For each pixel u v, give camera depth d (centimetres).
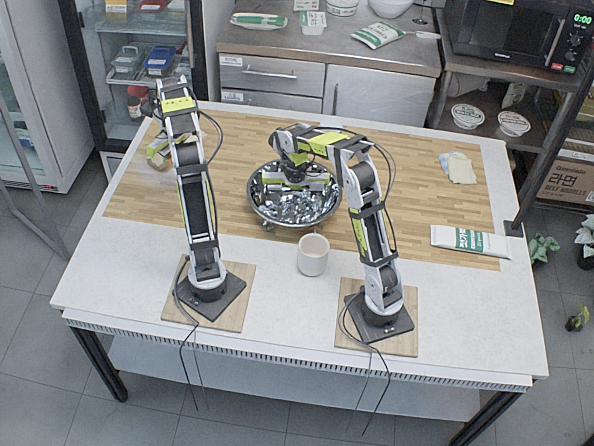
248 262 140.2
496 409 140.6
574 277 229.9
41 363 190.3
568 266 234.3
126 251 140.8
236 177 162.1
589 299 221.5
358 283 135.5
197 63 189.4
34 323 202.1
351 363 121.6
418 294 135.4
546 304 219.3
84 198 251.0
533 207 260.2
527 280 139.5
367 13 205.5
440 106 198.8
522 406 186.6
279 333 126.1
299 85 195.0
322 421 182.0
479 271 141.2
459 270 141.2
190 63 183.3
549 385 192.5
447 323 129.6
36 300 209.7
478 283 138.4
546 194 236.9
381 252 120.0
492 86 234.8
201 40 182.1
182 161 106.4
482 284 138.2
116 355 170.7
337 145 109.0
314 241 137.3
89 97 208.2
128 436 173.9
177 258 140.0
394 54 183.5
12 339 196.1
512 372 120.3
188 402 184.4
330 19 199.9
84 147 260.6
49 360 191.5
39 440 169.3
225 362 171.5
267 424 180.4
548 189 234.2
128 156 167.0
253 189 149.4
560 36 170.6
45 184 239.4
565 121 120.3
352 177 108.5
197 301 127.9
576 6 162.0
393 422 182.3
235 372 169.2
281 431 178.8
